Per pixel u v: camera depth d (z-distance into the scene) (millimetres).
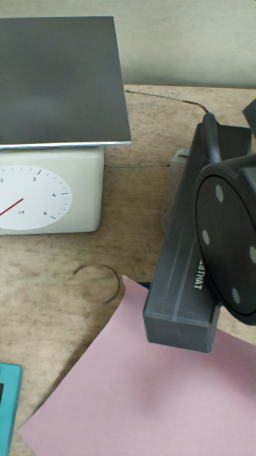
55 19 618
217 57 789
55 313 598
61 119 533
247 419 493
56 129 526
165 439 488
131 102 777
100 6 724
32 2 718
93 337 585
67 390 530
